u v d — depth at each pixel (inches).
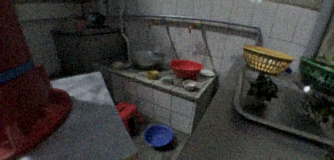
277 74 21.49
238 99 10.51
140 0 58.22
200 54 57.90
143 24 63.54
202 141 7.48
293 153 6.98
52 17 63.65
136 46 71.62
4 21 3.92
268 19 40.75
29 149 4.94
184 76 47.73
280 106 11.74
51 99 7.72
